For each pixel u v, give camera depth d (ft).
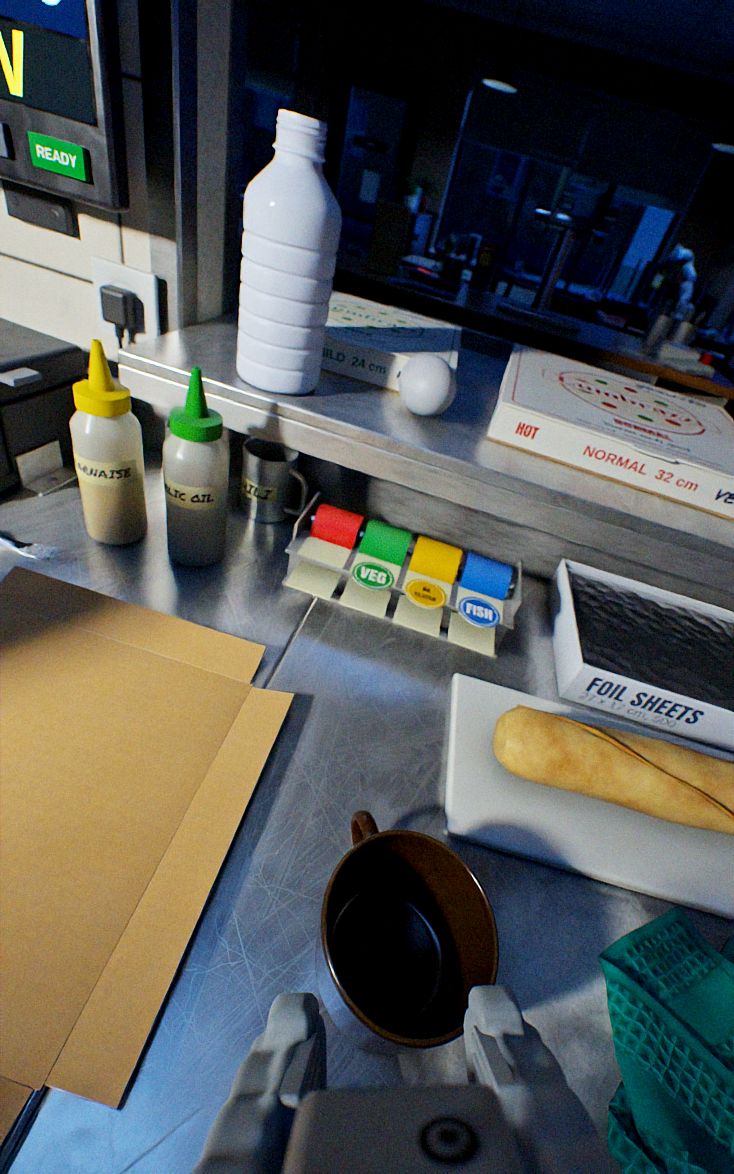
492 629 1.728
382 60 18.778
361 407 1.817
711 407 2.476
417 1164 0.209
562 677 1.714
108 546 1.770
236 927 1.004
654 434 1.875
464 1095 0.248
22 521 1.770
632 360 6.899
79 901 0.973
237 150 2.051
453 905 1.019
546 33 17.367
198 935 0.981
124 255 1.968
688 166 18.320
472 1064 0.504
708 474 1.720
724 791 1.283
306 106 20.065
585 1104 0.917
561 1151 0.359
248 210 1.451
